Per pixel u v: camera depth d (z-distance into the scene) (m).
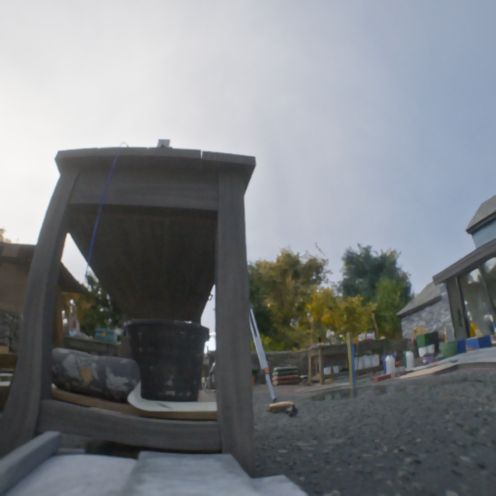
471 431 0.575
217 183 0.769
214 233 0.808
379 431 0.750
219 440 0.498
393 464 0.453
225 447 0.484
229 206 0.732
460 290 6.758
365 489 0.376
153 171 0.743
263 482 0.354
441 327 10.758
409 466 0.436
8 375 1.382
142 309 1.607
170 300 1.428
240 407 0.532
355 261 25.251
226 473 0.286
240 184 0.771
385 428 0.767
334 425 1.060
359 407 1.449
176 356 0.837
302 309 23.662
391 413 1.001
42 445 0.293
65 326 6.085
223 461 0.345
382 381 2.847
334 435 0.861
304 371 11.439
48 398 0.463
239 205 0.740
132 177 0.720
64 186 0.652
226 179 0.768
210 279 1.152
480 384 1.118
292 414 1.503
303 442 0.834
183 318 1.827
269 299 25.405
